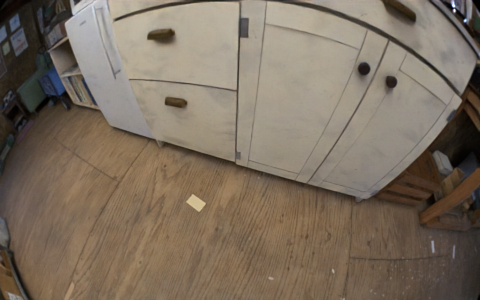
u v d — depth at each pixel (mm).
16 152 810
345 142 467
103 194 706
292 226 668
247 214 701
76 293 347
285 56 342
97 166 809
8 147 779
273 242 626
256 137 589
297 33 289
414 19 122
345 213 695
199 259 574
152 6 299
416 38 158
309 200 743
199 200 732
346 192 663
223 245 615
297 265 562
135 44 408
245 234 647
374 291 430
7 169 638
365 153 467
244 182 798
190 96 532
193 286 503
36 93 1075
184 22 331
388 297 384
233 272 549
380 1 151
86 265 462
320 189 779
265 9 266
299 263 567
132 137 959
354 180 587
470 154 425
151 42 395
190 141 742
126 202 696
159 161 854
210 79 458
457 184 385
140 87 561
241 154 692
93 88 693
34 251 366
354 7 193
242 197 750
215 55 393
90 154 862
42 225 497
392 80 248
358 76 305
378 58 248
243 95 467
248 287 512
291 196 757
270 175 825
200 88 495
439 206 465
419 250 491
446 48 110
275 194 763
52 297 249
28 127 1084
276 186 788
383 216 666
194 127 655
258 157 674
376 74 278
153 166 833
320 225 666
